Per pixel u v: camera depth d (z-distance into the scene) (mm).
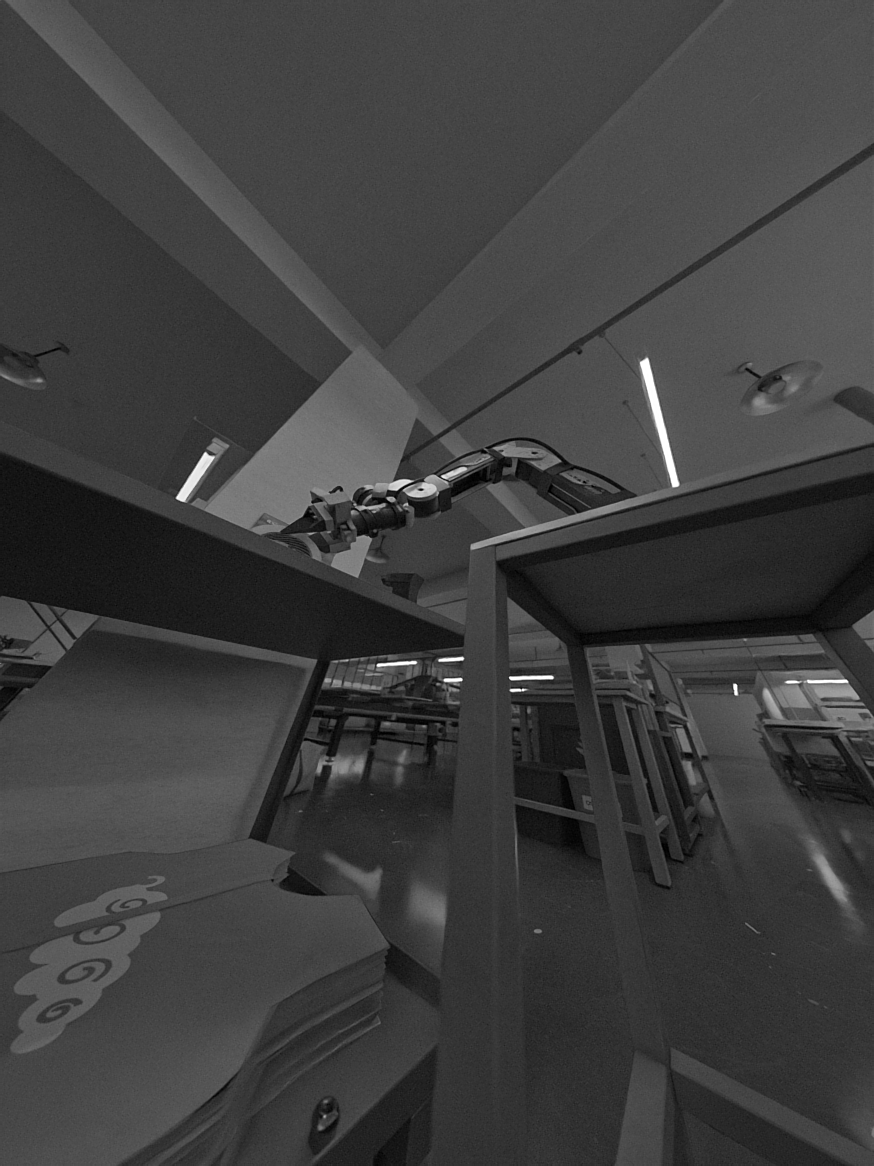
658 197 1695
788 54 1104
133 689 689
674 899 948
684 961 684
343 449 1532
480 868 171
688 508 232
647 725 1692
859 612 361
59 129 1369
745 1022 545
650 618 494
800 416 2745
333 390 1639
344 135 1588
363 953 363
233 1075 234
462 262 1992
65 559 392
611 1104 407
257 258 1713
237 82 1475
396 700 3460
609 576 374
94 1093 217
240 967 331
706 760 9014
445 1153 123
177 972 318
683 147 1292
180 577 419
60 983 296
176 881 478
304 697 926
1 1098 210
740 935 794
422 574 6282
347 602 462
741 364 2406
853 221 1721
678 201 1702
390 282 2110
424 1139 271
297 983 317
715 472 3379
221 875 507
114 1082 224
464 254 1957
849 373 2407
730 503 217
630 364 2464
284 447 1253
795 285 1975
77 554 375
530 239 1567
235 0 1304
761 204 1691
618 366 2483
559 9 1273
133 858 537
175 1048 249
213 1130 215
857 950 772
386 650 769
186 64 1443
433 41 1352
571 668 568
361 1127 243
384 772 2741
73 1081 222
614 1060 463
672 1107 279
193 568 388
